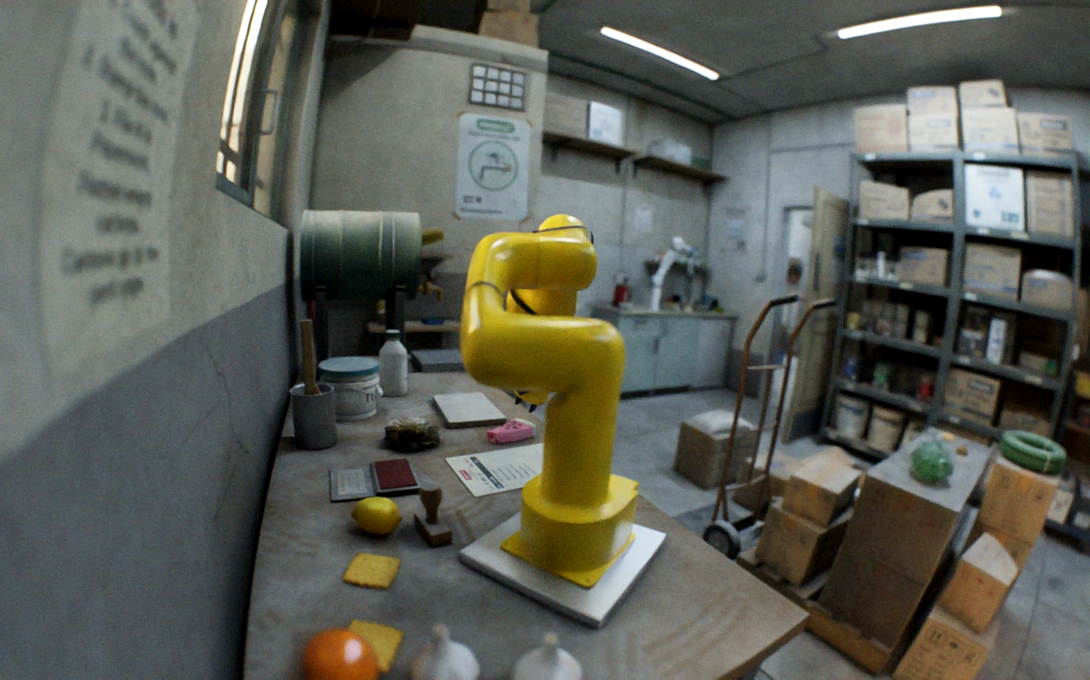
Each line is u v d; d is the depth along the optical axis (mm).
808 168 3603
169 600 211
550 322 451
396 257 1224
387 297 1313
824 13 1933
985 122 1674
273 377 879
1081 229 1409
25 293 97
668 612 428
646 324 4071
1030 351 1936
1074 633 673
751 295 4422
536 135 2269
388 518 520
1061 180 1268
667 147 4086
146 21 146
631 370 4103
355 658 273
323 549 484
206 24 248
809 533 1374
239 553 430
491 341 432
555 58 3382
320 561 460
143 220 221
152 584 193
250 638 316
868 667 1019
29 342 102
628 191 4333
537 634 394
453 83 2002
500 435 870
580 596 435
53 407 120
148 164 214
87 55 101
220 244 443
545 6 2460
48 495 105
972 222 1932
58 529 107
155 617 182
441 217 2150
